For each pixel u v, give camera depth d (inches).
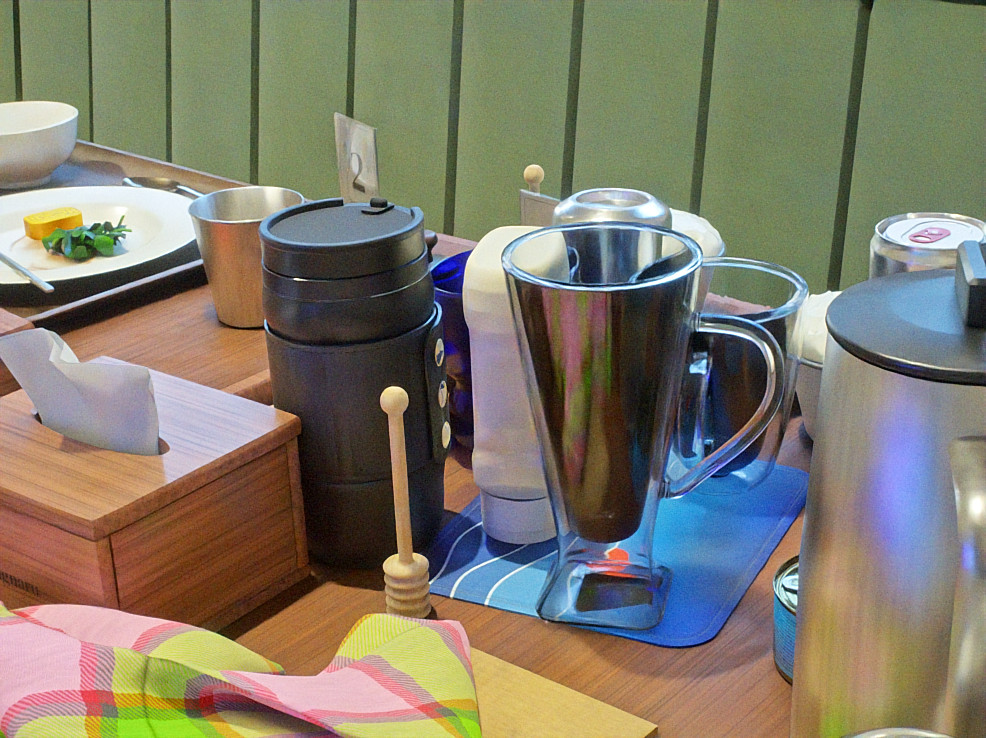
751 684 27.28
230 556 29.24
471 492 33.97
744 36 58.04
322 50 71.10
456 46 66.92
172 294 45.51
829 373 21.30
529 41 64.06
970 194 53.88
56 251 47.81
